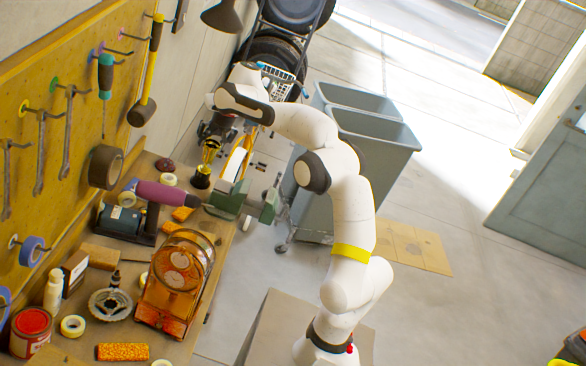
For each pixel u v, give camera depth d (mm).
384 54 6829
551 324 3545
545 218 4123
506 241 4194
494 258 3939
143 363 1341
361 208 1394
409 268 3488
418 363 2860
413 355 2893
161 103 2143
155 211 1611
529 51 7449
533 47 7414
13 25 830
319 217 3040
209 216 1865
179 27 1883
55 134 1096
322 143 1462
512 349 3213
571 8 7077
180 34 2018
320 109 2965
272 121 1530
